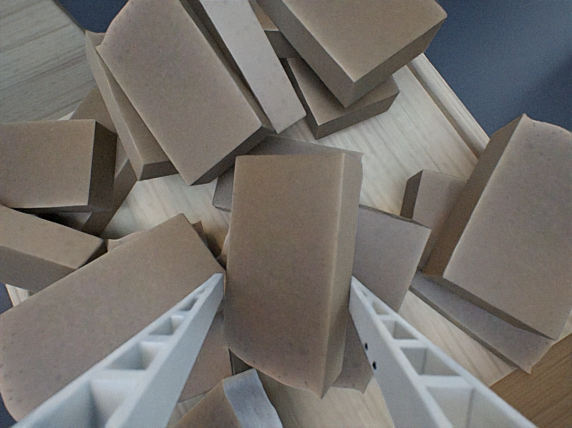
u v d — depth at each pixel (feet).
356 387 0.475
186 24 0.453
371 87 0.465
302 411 0.588
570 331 0.595
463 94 0.857
